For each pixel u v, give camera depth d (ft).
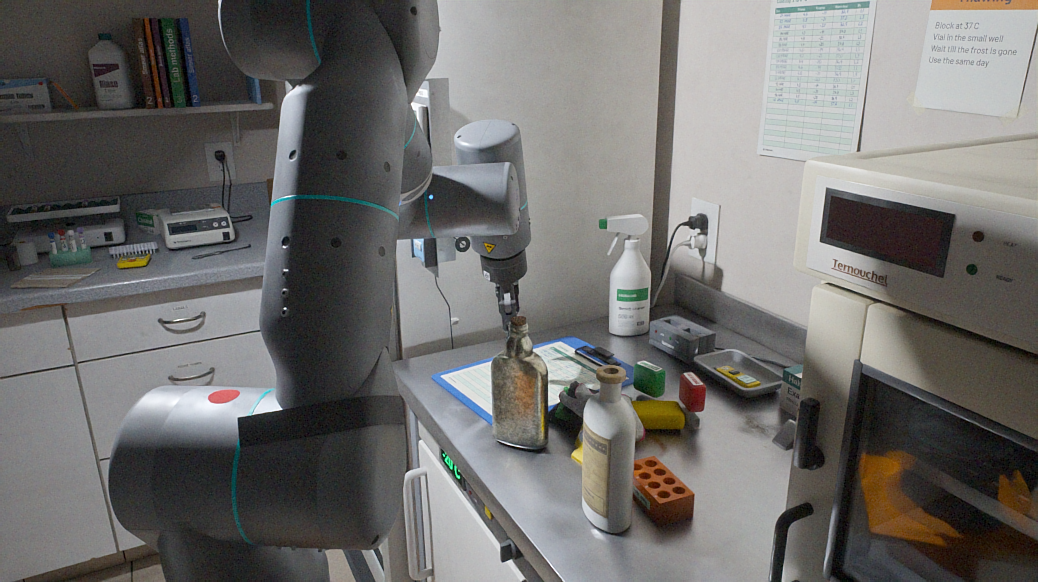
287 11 2.057
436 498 4.400
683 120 5.067
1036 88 3.056
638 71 4.900
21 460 6.128
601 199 5.053
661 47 5.155
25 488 6.203
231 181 8.151
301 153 1.883
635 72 4.892
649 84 4.970
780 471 3.320
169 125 7.711
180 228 6.790
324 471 1.697
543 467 3.366
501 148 3.399
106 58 6.862
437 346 4.780
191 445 1.740
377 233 1.910
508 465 3.384
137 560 7.173
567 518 3.011
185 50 6.997
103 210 6.824
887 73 3.647
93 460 6.395
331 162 1.870
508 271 3.819
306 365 1.780
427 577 4.887
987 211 1.648
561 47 4.588
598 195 5.032
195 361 6.562
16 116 6.581
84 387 6.195
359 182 1.887
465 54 4.313
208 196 8.017
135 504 1.745
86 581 6.900
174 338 6.422
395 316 4.609
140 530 1.796
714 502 3.105
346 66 1.961
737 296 4.861
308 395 1.767
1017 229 1.596
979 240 1.672
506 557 3.346
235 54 2.140
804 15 4.028
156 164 7.758
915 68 3.513
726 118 4.694
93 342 6.130
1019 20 3.069
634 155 5.078
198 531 1.768
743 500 3.117
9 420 6.001
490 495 3.205
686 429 3.678
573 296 5.176
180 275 6.180
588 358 4.434
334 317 1.808
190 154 7.882
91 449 6.361
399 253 4.473
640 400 3.889
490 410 3.856
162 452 1.739
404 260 4.502
